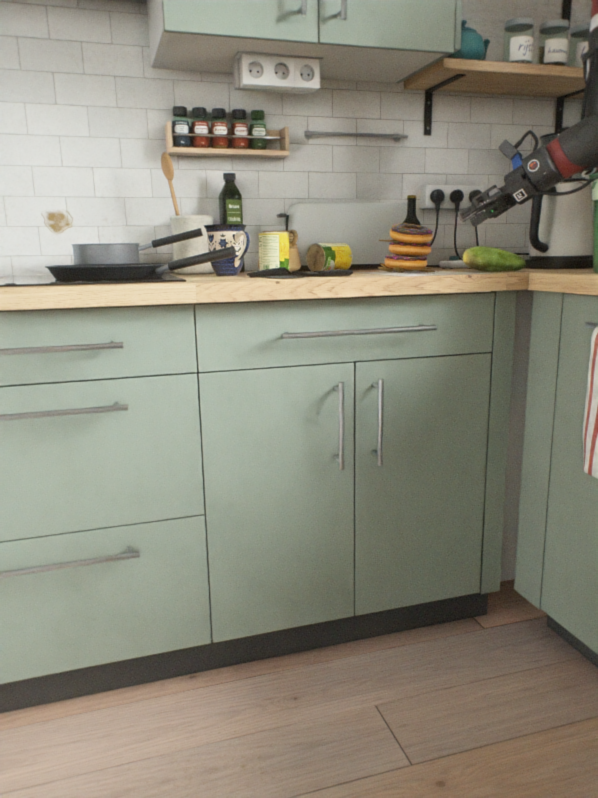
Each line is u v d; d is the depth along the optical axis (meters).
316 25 1.481
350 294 1.357
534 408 1.558
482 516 1.630
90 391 1.283
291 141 1.853
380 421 1.439
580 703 1.425
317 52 1.595
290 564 1.498
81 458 1.306
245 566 1.465
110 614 1.395
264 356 1.373
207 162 1.798
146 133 1.737
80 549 1.345
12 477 1.274
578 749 1.296
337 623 1.630
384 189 1.964
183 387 1.336
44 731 1.368
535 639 1.656
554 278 1.393
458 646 1.631
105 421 1.304
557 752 1.289
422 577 1.616
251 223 1.869
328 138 1.882
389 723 1.372
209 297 1.272
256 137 1.765
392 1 1.519
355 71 1.772
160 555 1.400
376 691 1.471
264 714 1.404
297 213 1.778
